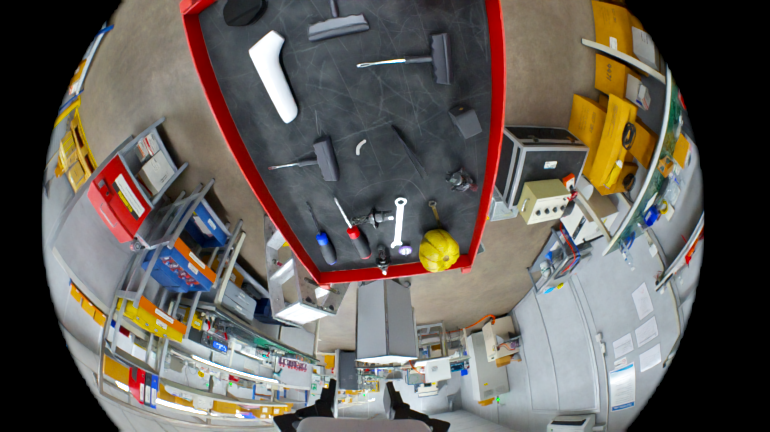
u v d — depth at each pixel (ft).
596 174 2.579
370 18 0.662
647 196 1.349
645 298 1.785
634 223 1.861
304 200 1.419
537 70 2.564
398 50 0.780
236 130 1.008
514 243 6.333
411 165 1.243
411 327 6.439
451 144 1.137
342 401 15.959
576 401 3.227
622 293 2.960
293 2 0.562
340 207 1.392
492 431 8.527
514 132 3.287
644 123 1.407
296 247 1.653
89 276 1.270
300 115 1.005
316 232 1.649
